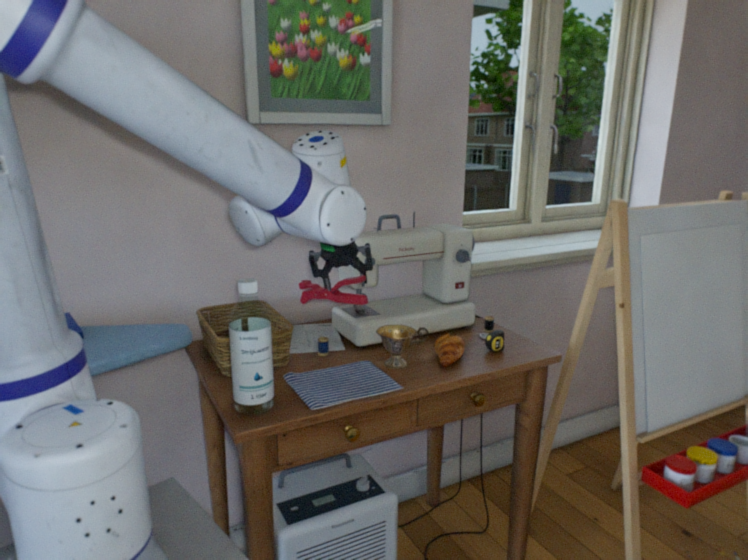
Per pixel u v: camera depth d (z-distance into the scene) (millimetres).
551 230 2264
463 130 1744
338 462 1402
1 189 685
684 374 1455
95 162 1287
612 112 2315
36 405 745
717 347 1517
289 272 1581
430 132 1690
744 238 1556
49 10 561
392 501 1277
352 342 1435
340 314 1478
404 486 1963
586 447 2326
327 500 1255
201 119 707
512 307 2028
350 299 1247
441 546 1768
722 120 2345
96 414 713
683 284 1436
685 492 1282
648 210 1362
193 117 699
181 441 1550
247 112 1406
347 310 1486
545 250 1953
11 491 634
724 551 1753
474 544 1776
